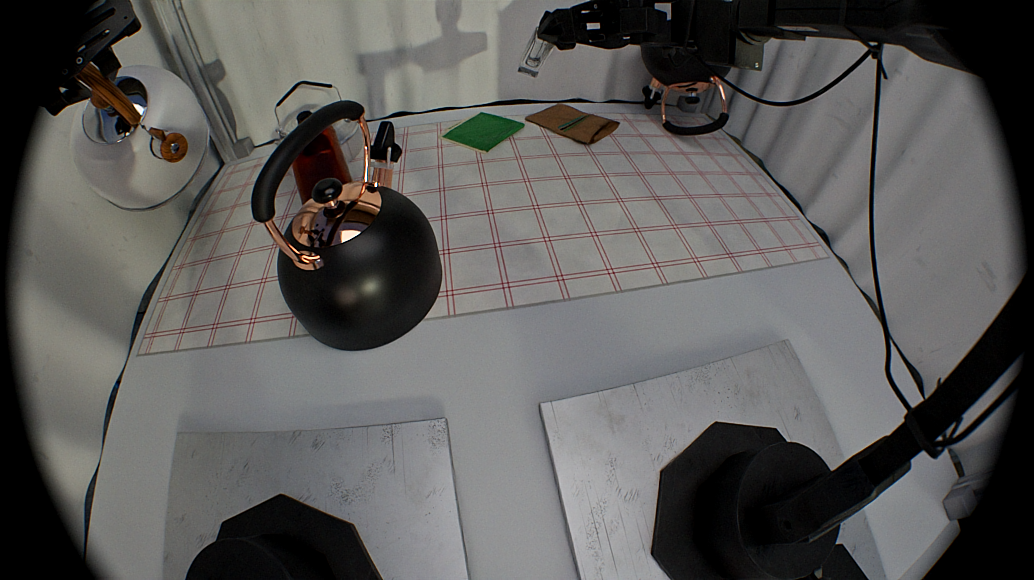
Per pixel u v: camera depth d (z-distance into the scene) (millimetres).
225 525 246
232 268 475
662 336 425
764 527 200
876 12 98
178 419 323
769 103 233
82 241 303
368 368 390
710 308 451
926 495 257
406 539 273
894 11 82
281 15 503
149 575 202
